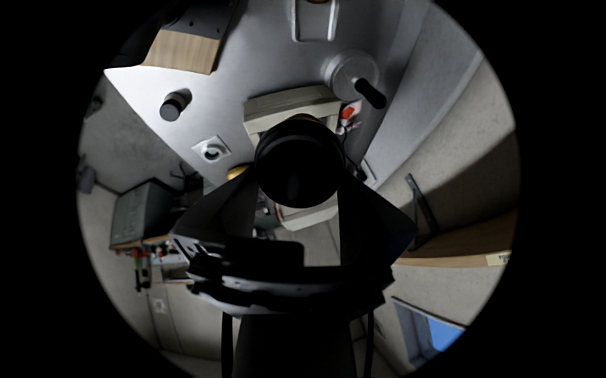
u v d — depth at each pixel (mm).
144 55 52
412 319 396
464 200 171
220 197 69
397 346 390
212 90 213
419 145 248
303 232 1500
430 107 170
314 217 545
